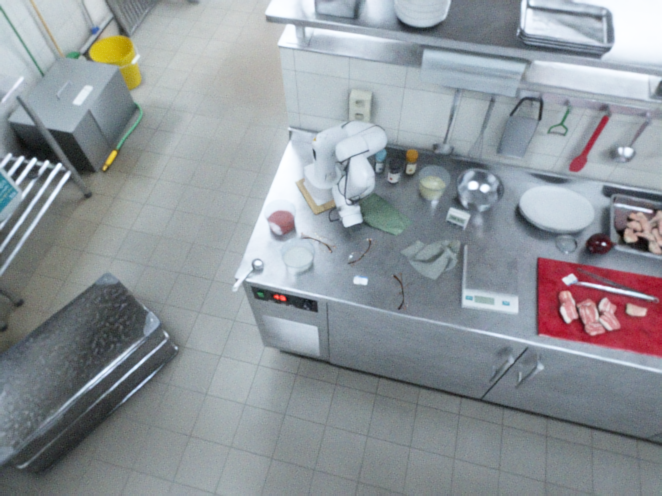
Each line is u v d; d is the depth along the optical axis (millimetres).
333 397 2356
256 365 2444
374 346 1980
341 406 2333
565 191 1847
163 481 2175
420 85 1691
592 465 2181
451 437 2252
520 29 1319
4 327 2553
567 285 1666
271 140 3240
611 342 1558
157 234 2864
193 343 2510
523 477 2160
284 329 2085
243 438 2265
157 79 3574
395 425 2284
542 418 2290
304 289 1692
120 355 2116
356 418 2303
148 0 3986
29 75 3085
